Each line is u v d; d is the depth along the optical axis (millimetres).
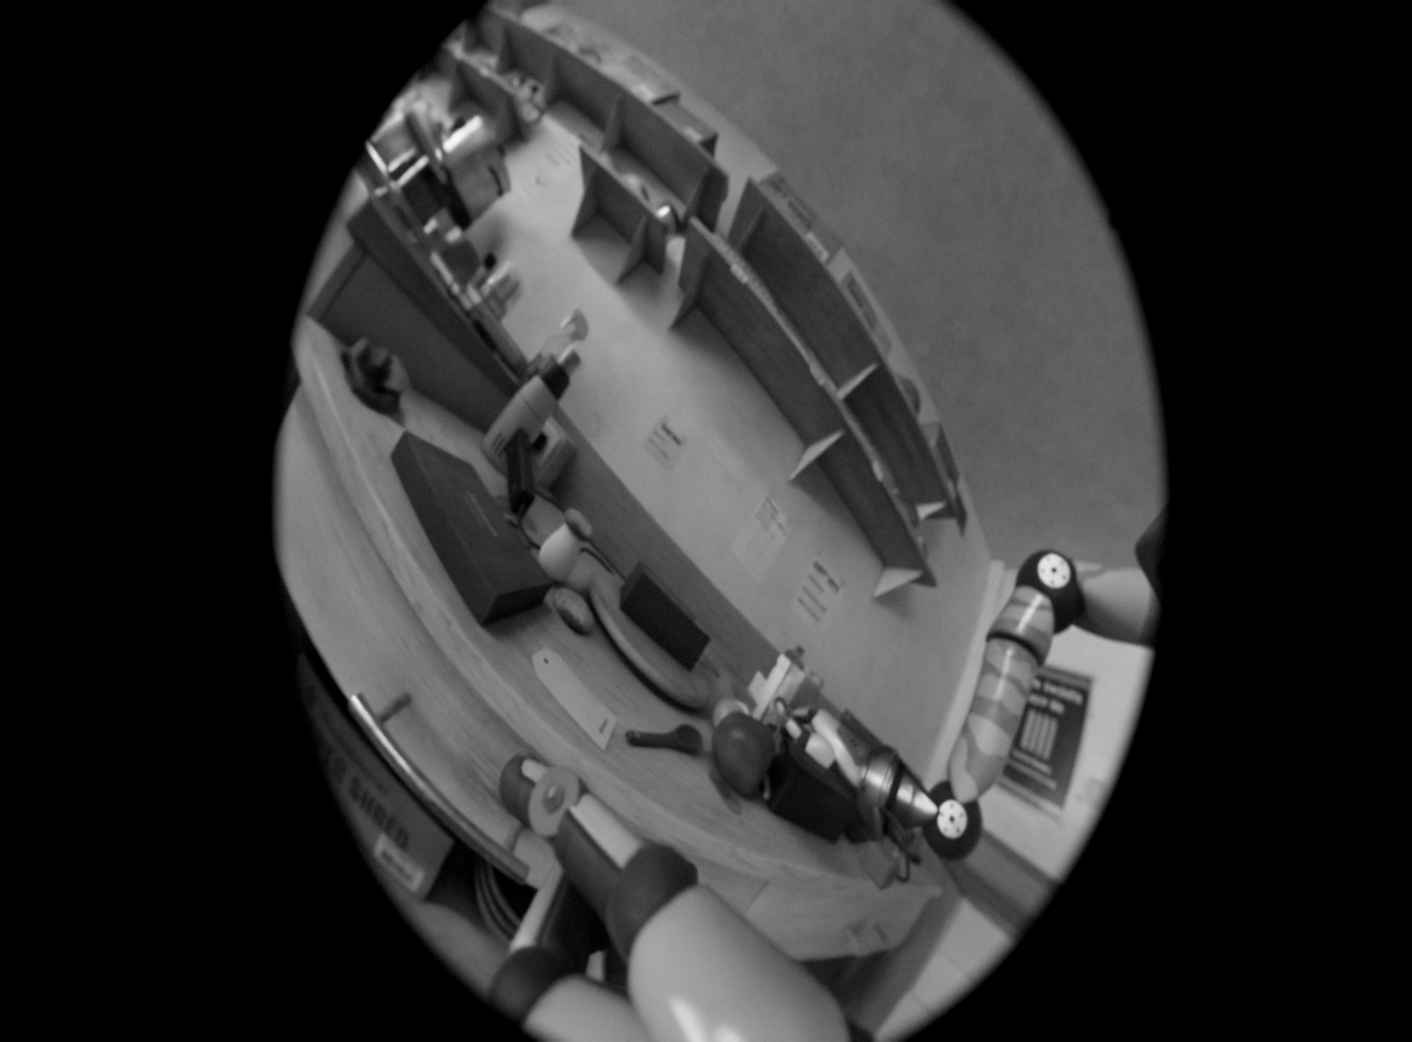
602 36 759
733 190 939
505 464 406
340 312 117
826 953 226
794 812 284
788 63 648
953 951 245
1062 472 809
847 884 225
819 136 815
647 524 771
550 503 598
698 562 813
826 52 550
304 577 81
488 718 141
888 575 1022
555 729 150
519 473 357
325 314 102
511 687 142
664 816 167
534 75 627
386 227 124
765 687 577
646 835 171
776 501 909
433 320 243
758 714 546
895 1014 220
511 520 328
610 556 732
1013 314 700
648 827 162
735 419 876
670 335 820
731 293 710
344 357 116
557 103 690
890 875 106
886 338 848
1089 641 730
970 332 905
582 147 559
